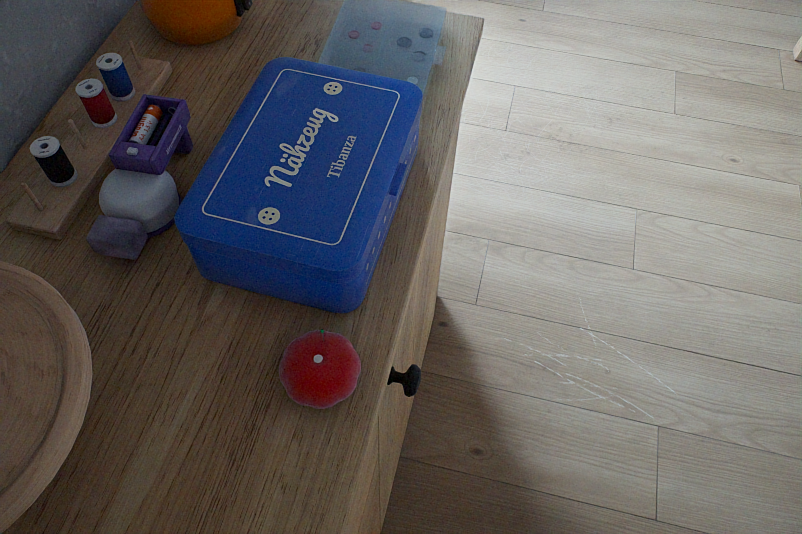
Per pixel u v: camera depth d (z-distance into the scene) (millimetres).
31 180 619
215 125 665
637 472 1275
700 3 2139
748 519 1230
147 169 566
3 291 366
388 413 756
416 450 1290
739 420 1339
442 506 1231
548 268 1539
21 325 354
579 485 1258
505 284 1512
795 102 1881
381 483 888
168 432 486
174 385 507
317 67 606
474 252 1560
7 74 634
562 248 1573
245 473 470
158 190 563
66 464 471
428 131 667
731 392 1373
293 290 529
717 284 1524
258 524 451
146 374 511
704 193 1680
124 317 539
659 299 1498
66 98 683
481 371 1388
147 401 499
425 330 1173
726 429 1328
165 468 471
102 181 621
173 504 457
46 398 331
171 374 512
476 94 1871
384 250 583
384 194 525
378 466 776
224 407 498
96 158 618
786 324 1468
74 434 326
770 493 1257
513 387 1369
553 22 2066
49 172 581
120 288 555
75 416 325
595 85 1903
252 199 516
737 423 1335
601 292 1505
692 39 2033
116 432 485
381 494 936
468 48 742
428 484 1253
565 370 1393
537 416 1334
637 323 1461
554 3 2121
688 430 1325
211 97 688
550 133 1789
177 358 520
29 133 680
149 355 521
